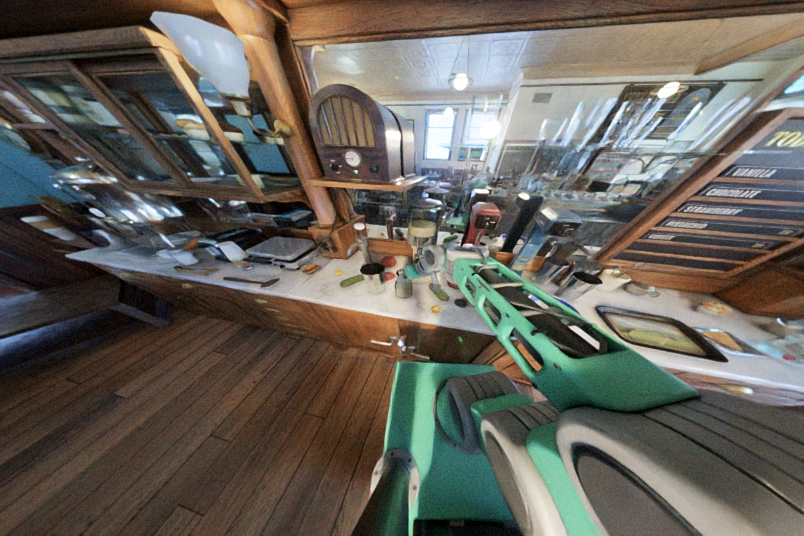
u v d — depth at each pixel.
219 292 0.971
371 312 0.719
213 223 1.237
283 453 0.874
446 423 0.338
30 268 1.444
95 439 0.896
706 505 0.057
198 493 0.765
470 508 0.302
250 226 1.179
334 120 0.508
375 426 0.971
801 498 0.057
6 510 0.716
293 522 0.712
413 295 0.790
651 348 0.580
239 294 0.941
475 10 0.419
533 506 0.133
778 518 0.053
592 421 0.090
